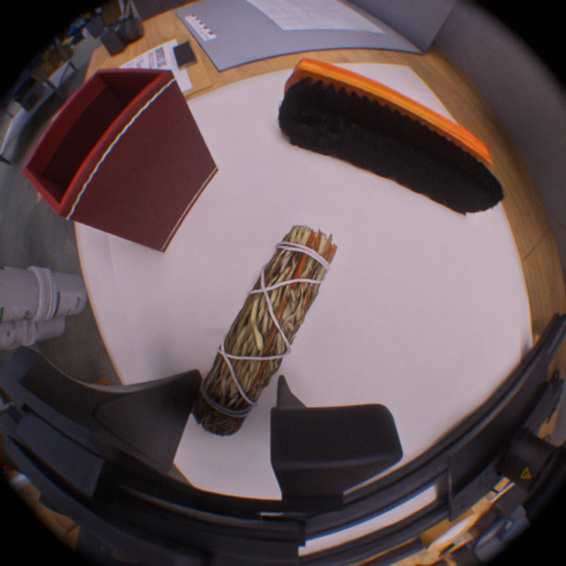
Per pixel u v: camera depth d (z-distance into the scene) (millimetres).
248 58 186
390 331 159
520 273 169
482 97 213
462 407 161
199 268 154
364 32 198
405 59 205
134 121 62
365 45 196
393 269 161
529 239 205
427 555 186
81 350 982
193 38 190
